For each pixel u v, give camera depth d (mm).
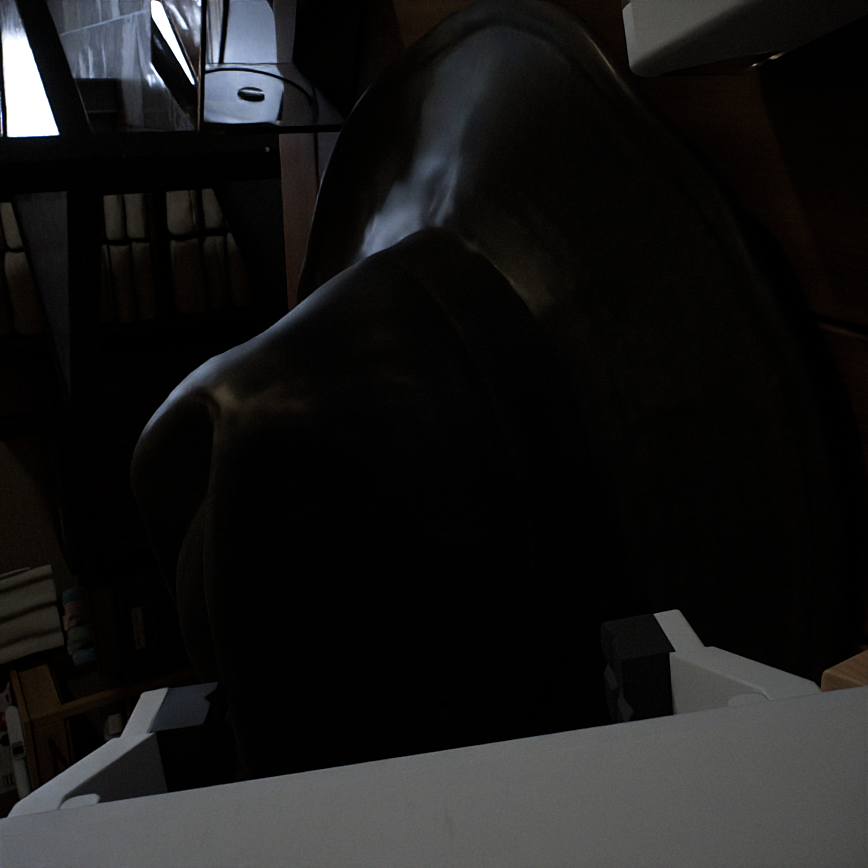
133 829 114
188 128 3048
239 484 265
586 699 314
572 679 307
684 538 270
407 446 271
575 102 267
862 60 211
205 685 167
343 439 267
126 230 2452
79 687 2998
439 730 302
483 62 321
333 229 443
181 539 383
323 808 112
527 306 294
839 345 228
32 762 2621
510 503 277
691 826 100
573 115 269
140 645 2710
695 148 238
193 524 309
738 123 244
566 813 105
